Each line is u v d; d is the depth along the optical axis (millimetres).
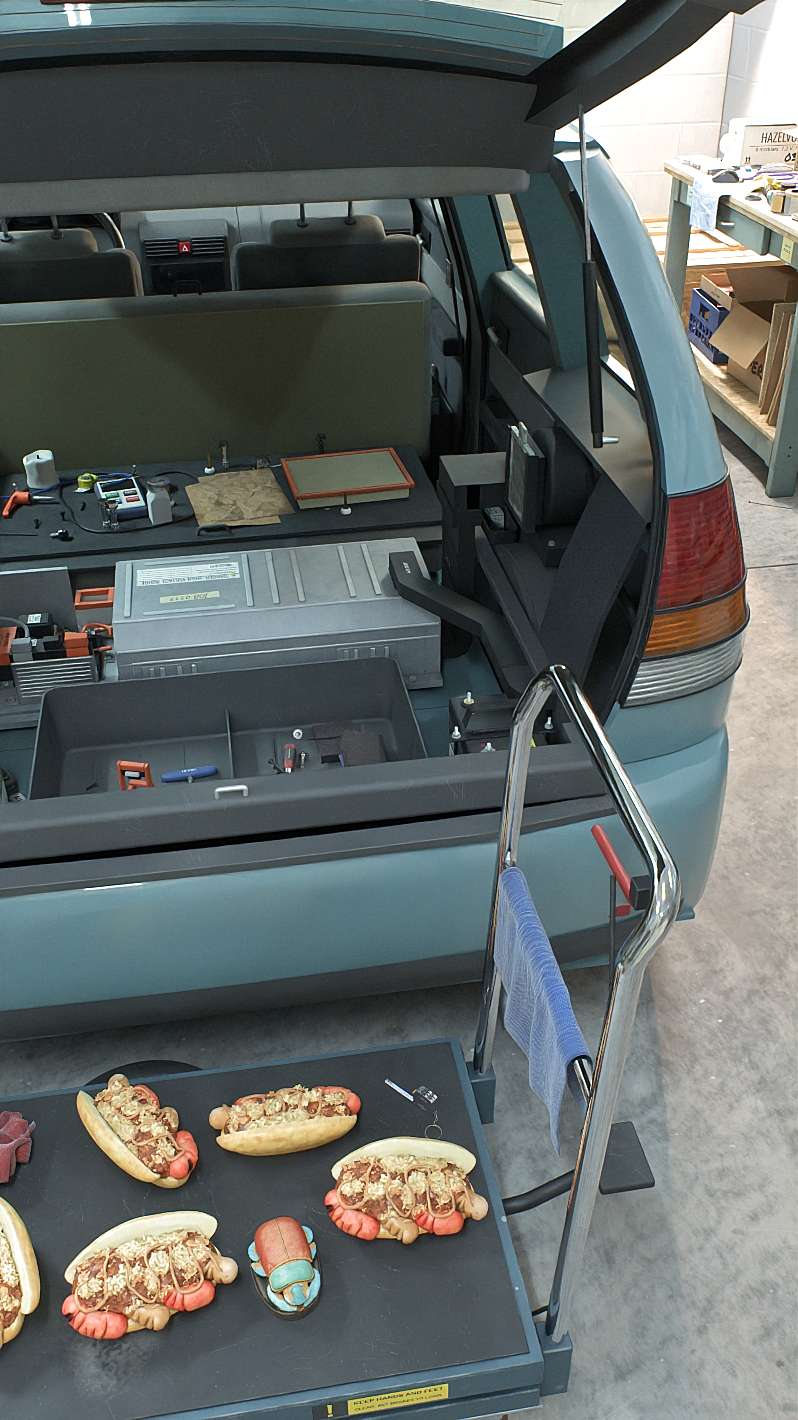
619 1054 1191
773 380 4182
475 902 1827
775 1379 1705
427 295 3005
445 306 3584
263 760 2249
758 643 3365
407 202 3847
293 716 2323
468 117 1628
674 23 1357
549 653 2058
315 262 3061
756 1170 1983
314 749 2276
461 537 2383
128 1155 1570
